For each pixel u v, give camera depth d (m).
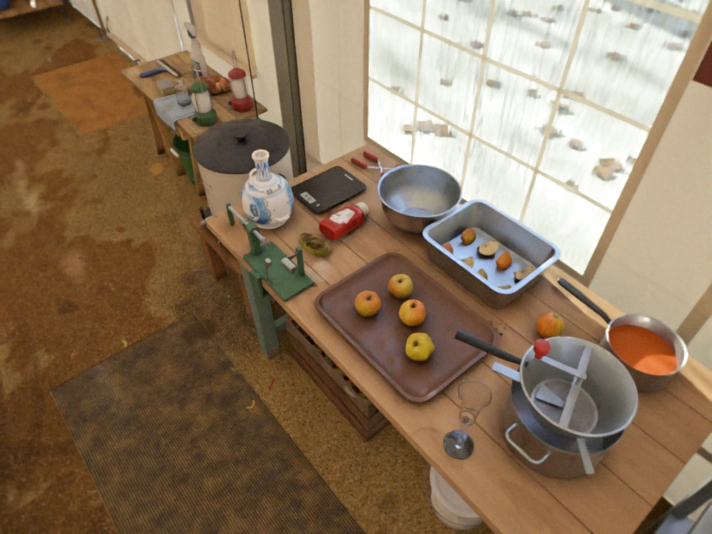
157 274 2.557
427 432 1.184
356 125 2.229
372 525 1.760
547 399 1.118
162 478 1.870
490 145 1.686
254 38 2.548
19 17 4.764
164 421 2.024
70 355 2.232
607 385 1.095
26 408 2.060
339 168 1.850
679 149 1.233
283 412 2.047
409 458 1.919
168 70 2.813
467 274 1.431
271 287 1.479
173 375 2.163
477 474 1.118
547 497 1.085
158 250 2.672
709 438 1.561
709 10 1.058
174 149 3.023
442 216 1.535
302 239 1.624
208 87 2.357
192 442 1.965
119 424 2.013
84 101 3.715
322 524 1.762
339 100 2.244
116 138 3.387
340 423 2.015
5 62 4.139
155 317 2.373
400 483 1.857
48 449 1.944
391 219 1.585
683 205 1.288
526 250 1.537
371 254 1.578
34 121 3.531
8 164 3.190
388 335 1.367
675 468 1.127
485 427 1.192
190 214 2.866
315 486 1.852
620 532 1.038
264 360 2.213
